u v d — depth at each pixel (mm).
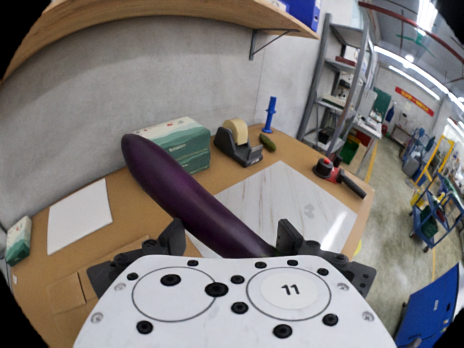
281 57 747
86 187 399
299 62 869
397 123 4331
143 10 206
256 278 52
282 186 533
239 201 463
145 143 146
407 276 798
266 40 611
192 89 560
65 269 181
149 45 341
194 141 454
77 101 273
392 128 4701
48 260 162
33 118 150
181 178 137
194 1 221
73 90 242
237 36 515
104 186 421
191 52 454
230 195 477
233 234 116
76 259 220
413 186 2181
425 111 3000
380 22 1534
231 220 125
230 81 653
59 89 197
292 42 716
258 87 787
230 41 515
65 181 344
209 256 327
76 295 145
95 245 273
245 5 256
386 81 4014
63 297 116
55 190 314
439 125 2484
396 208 1608
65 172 334
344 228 413
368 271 61
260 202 469
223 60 560
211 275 53
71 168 351
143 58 358
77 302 133
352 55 1413
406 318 362
